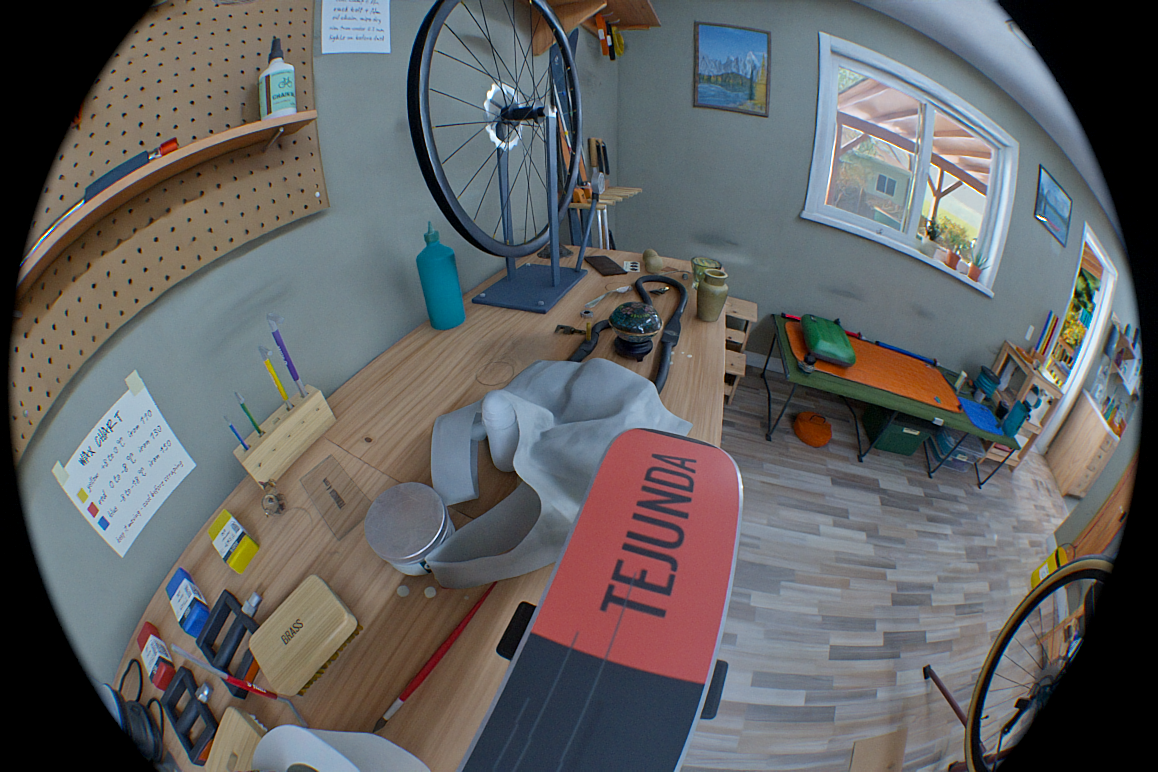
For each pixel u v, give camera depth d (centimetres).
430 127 36.0
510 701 10.1
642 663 11.5
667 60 122.4
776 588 99.1
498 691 10.4
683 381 51.2
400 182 52.5
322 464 37.6
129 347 15.3
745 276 180.4
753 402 181.5
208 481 28.6
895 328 151.7
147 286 15.7
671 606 13.5
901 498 118.4
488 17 50.3
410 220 58.2
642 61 127.0
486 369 54.1
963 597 65.2
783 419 169.6
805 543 111.6
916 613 72.0
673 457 21.8
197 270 23.4
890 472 132.2
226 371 30.9
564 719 9.6
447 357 57.2
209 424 28.9
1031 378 74.9
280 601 22.3
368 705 16.8
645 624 12.9
